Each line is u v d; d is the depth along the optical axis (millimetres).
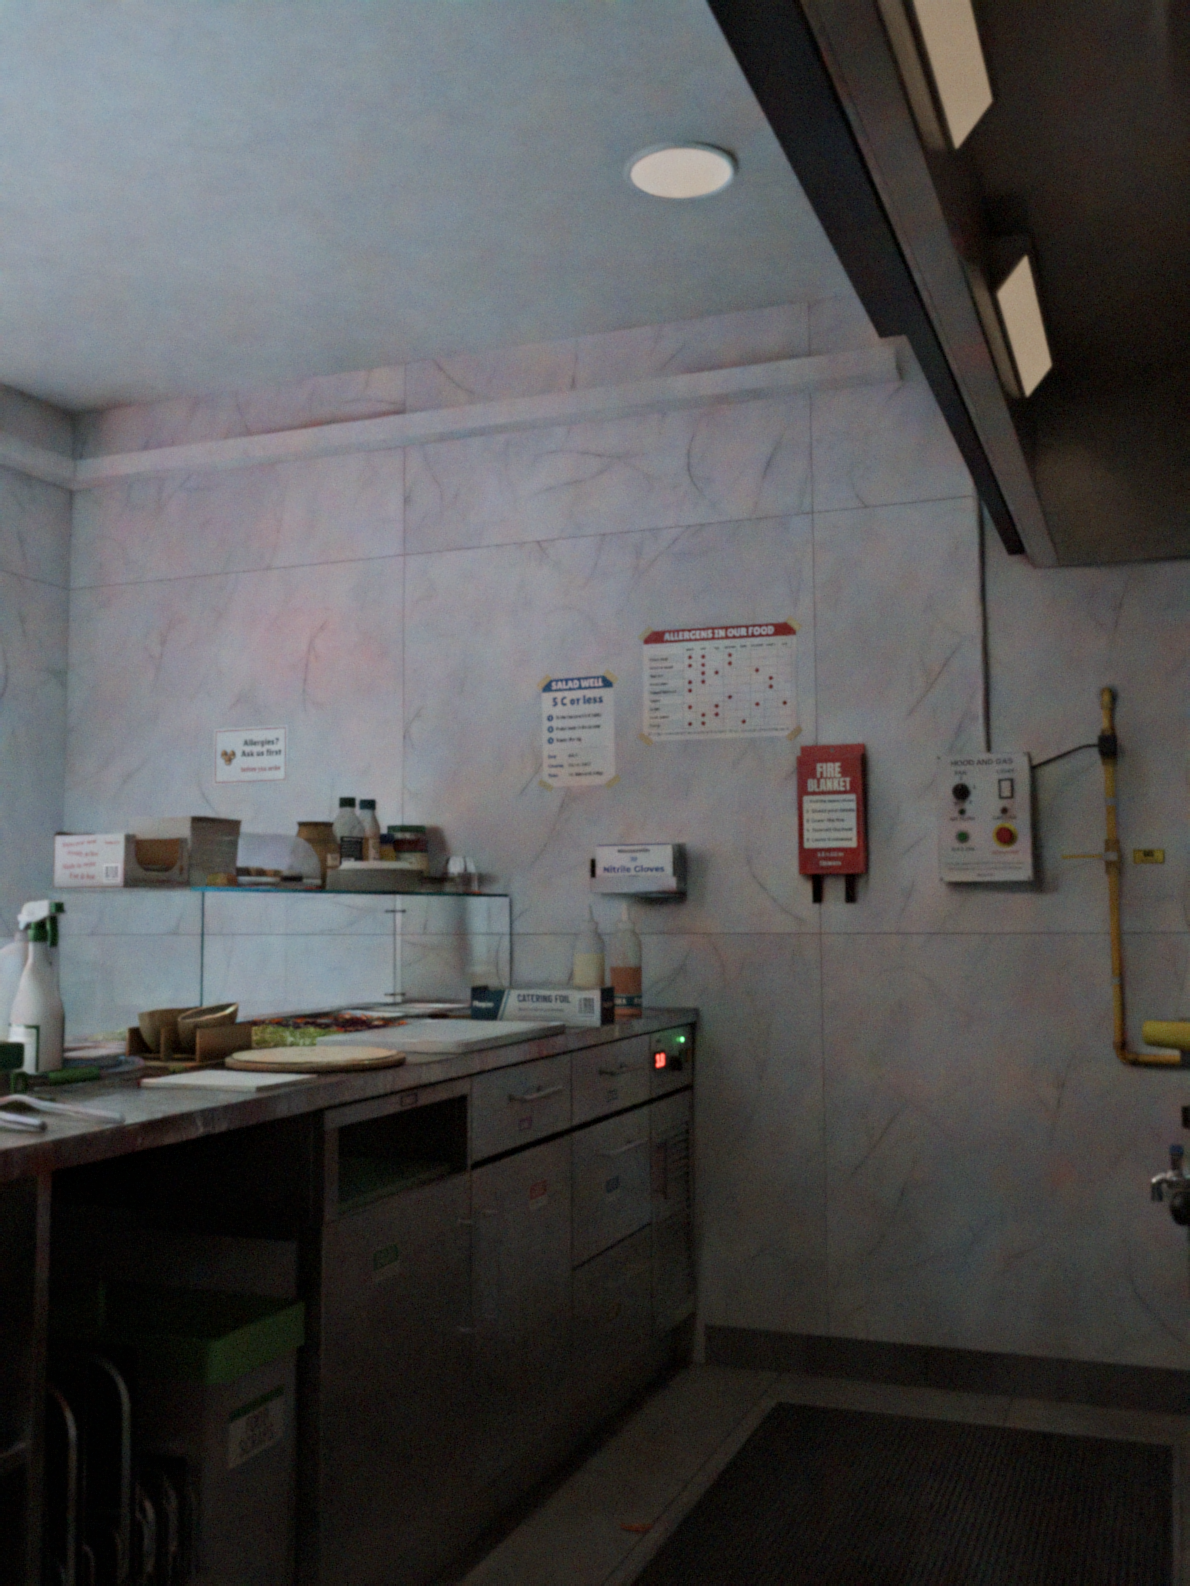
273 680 4399
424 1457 2425
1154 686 3520
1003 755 3558
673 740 3938
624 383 3980
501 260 3650
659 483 4012
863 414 3826
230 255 3612
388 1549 2306
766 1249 3739
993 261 2779
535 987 3379
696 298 3884
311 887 3278
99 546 4669
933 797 3683
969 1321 3551
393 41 2732
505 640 4138
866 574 3790
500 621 4148
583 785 4019
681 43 2744
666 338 4040
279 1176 2200
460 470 4232
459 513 4222
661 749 3948
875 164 1662
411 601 4255
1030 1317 3503
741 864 3844
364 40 2728
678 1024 3704
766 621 3874
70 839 2887
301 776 4337
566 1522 2794
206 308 3926
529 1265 2840
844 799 3712
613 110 2972
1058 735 3589
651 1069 3539
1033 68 2301
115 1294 2261
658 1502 2886
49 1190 1647
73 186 3266
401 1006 4073
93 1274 2303
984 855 3554
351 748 4285
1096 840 3538
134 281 3756
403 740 4227
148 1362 1975
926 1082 3633
